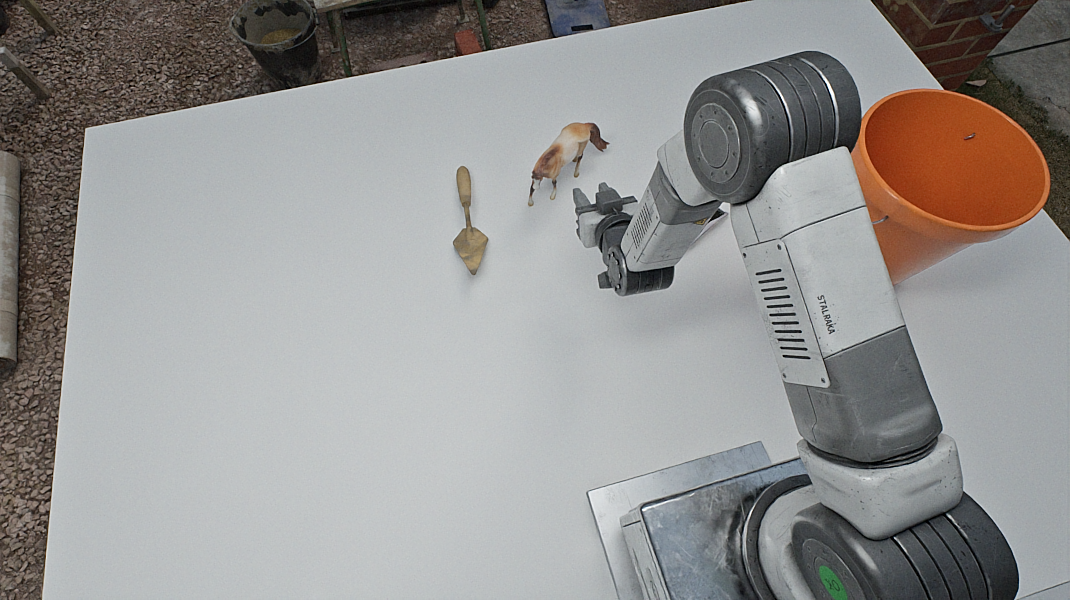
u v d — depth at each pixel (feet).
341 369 3.081
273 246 3.430
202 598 2.591
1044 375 3.062
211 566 2.650
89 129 3.846
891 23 5.255
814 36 4.247
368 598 2.591
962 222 2.959
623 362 3.098
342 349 3.133
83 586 2.613
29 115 7.618
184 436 2.920
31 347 6.122
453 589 2.607
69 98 7.774
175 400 3.005
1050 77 7.915
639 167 3.697
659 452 2.882
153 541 2.698
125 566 2.650
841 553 1.385
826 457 1.399
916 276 3.334
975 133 2.821
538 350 3.129
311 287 3.305
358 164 3.710
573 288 3.301
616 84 4.029
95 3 8.654
